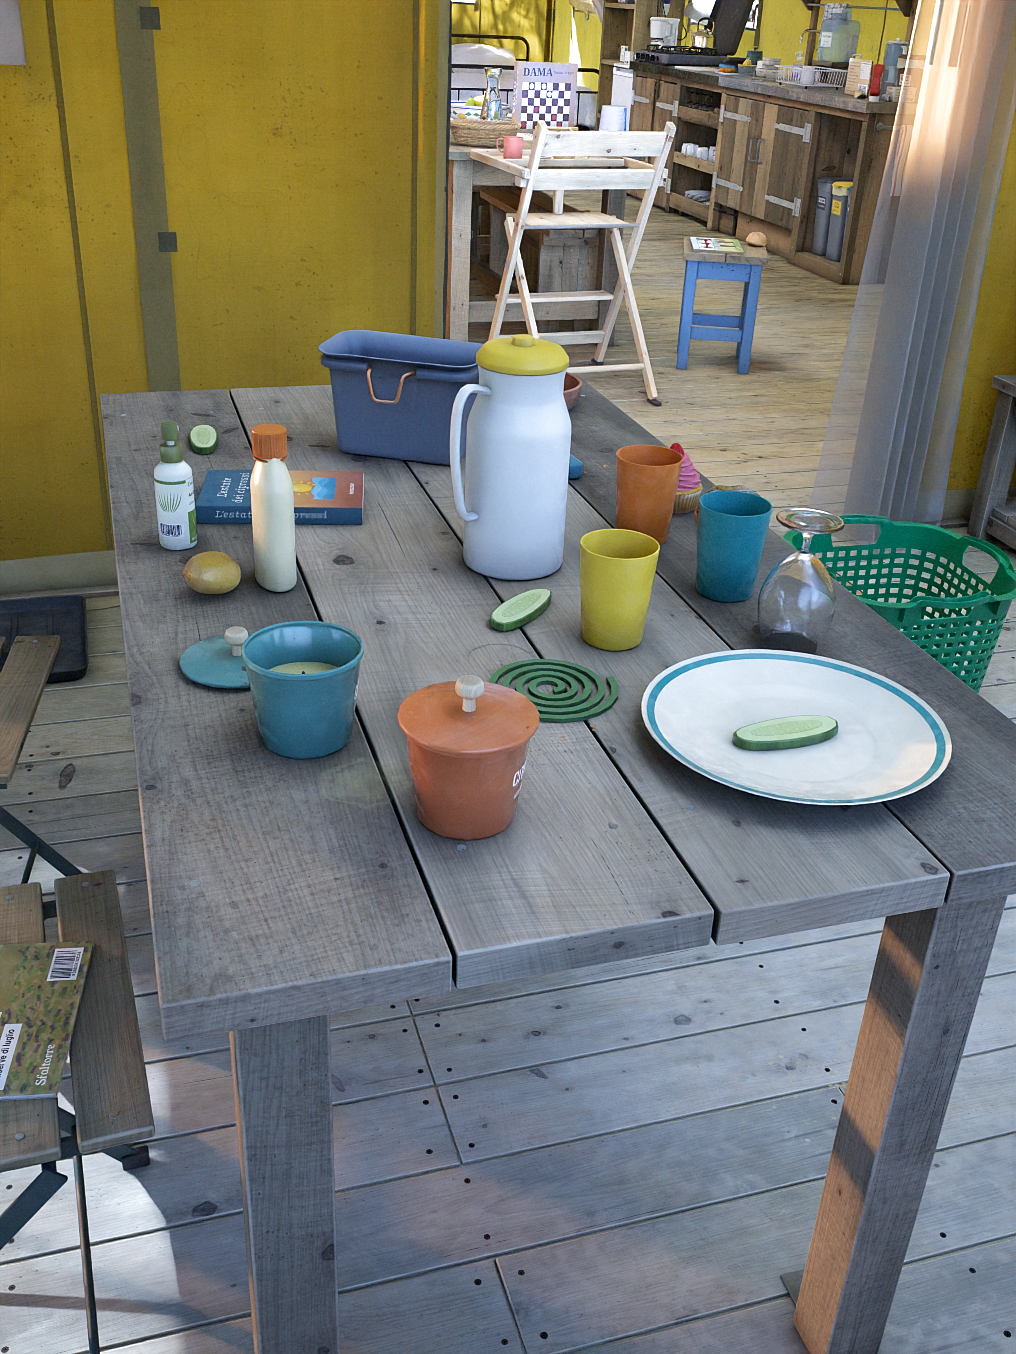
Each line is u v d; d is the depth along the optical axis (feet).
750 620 4.331
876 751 3.576
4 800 7.502
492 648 4.064
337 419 5.564
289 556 4.306
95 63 8.406
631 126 29.923
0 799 7.509
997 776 3.522
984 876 3.156
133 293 9.124
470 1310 4.753
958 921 3.638
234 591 4.352
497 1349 4.622
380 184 9.274
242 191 9.017
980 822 3.319
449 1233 5.043
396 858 3.072
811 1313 4.602
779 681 3.885
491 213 19.676
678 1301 4.825
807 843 3.202
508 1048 5.934
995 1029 6.187
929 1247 5.084
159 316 9.229
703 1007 6.231
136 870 6.974
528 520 4.413
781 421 14.908
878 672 4.037
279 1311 3.561
